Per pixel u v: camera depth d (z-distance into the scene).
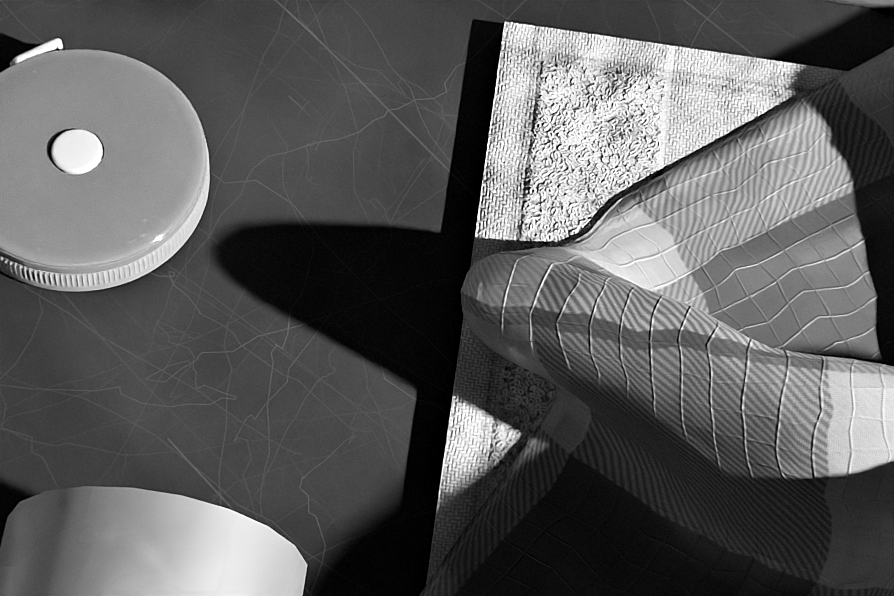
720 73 0.454
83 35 0.453
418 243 0.435
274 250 0.432
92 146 0.427
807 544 0.387
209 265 0.430
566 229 0.434
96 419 0.413
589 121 0.446
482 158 0.446
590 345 0.381
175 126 0.432
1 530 0.401
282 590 0.361
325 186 0.440
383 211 0.438
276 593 0.359
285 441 0.413
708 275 0.428
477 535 0.399
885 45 0.466
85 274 0.419
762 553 0.392
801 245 0.433
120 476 0.408
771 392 0.370
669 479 0.401
